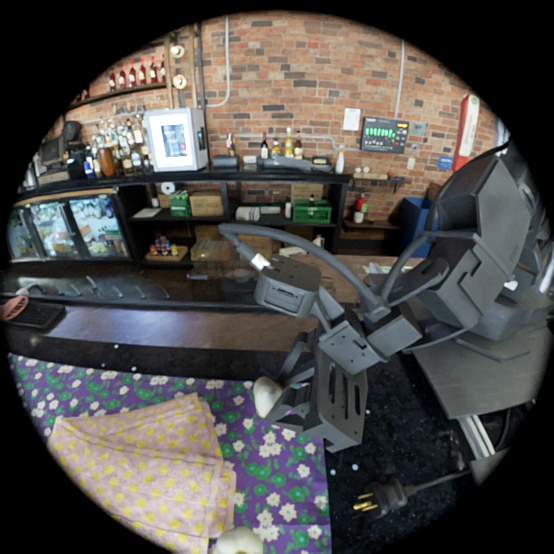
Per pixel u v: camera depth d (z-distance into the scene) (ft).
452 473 0.860
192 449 0.897
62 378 1.203
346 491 0.845
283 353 1.412
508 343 1.298
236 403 1.151
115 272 8.973
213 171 6.815
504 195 0.482
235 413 1.109
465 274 0.495
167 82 6.578
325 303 0.648
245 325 1.669
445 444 0.967
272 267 0.620
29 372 1.201
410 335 0.602
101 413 1.065
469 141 1.866
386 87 7.288
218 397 1.174
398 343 0.622
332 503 0.812
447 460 0.908
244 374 1.291
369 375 1.290
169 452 0.881
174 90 7.539
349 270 0.533
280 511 0.790
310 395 0.637
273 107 7.856
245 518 0.767
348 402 0.606
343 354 0.667
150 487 0.750
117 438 0.906
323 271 3.299
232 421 1.077
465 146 1.895
